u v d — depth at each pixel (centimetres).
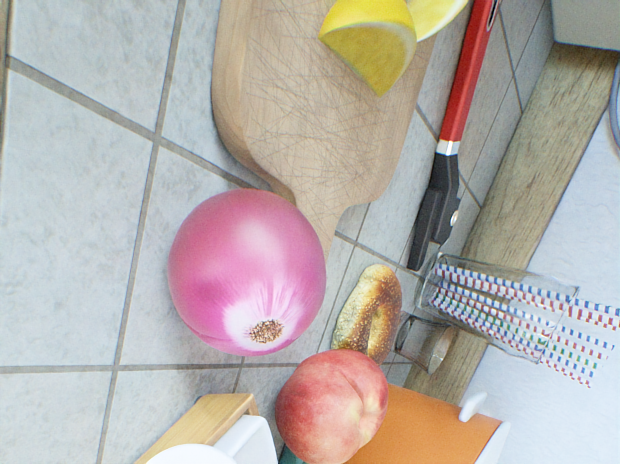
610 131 50.5
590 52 48.4
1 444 19.8
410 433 46.2
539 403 59.0
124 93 17.2
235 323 20.1
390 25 21.3
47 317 18.8
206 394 29.2
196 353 27.1
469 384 62.8
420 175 39.5
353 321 38.5
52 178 16.6
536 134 52.0
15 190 15.8
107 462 25.5
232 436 27.0
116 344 22.2
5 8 13.4
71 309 19.5
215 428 26.5
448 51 33.8
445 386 62.2
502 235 55.6
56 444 22.1
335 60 22.6
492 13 33.8
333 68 22.7
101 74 16.3
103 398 23.1
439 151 39.1
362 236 36.4
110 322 21.4
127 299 21.5
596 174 51.8
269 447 29.9
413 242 43.3
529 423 60.1
